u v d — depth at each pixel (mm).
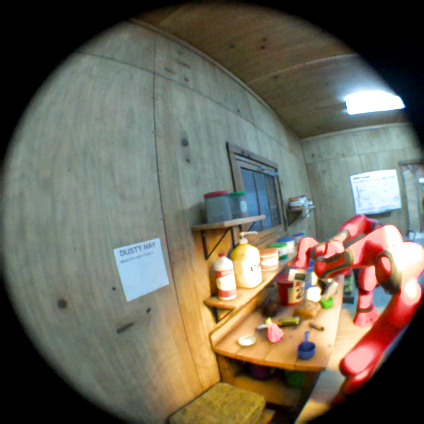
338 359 713
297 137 3537
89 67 532
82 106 545
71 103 502
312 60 1274
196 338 898
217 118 1282
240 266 1067
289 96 2060
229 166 1320
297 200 2078
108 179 653
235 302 893
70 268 502
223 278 932
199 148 1091
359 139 2924
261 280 1111
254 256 1064
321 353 682
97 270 583
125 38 658
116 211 673
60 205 497
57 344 385
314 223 3706
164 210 857
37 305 373
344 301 2434
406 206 2420
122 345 588
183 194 958
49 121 439
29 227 397
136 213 742
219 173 1217
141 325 678
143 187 779
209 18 817
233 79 1621
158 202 835
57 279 456
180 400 715
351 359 366
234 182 1317
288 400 735
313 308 1054
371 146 2783
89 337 494
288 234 2108
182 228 930
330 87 1721
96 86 582
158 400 620
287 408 842
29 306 346
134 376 580
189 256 943
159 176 851
